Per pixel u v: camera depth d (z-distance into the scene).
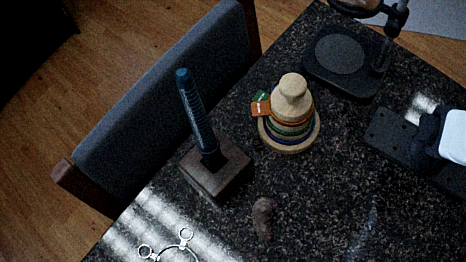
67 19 1.544
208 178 0.457
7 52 1.343
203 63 0.541
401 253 0.443
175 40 1.584
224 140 0.478
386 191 0.483
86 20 1.702
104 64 1.562
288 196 0.492
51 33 1.508
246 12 0.583
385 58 0.513
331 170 0.503
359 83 0.544
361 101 0.542
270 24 1.585
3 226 1.258
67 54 1.613
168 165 0.524
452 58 1.453
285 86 0.433
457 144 0.325
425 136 0.401
